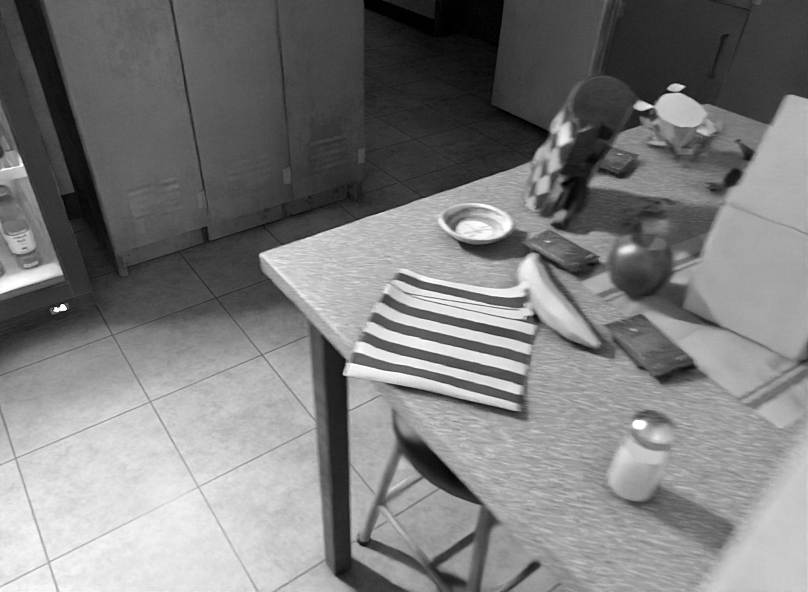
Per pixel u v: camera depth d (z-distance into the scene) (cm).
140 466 142.3
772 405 62.5
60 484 137.9
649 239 72.8
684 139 103.6
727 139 114.7
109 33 158.7
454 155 276.2
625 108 89.0
